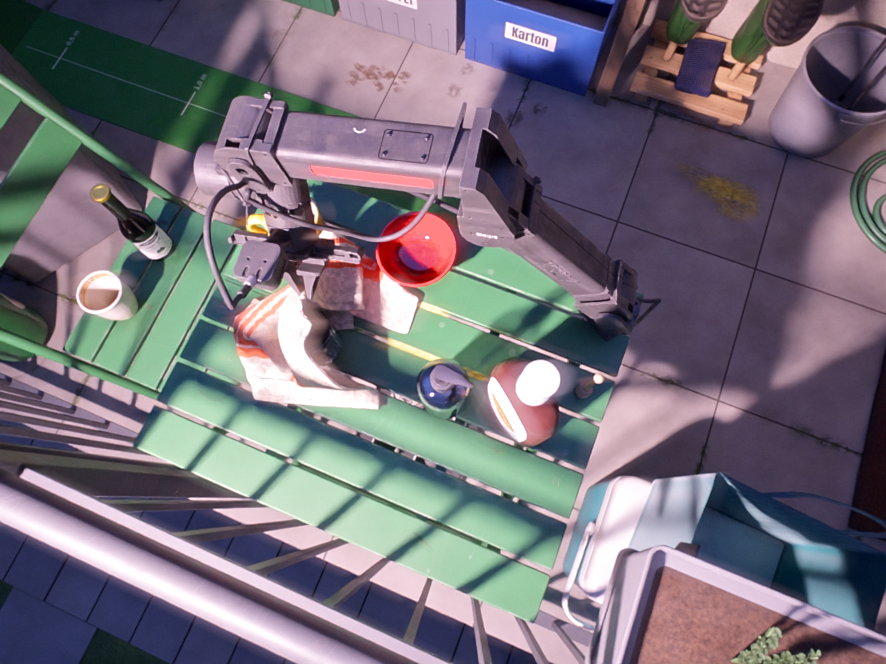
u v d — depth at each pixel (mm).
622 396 1579
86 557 557
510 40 1750
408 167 545
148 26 1969
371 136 557
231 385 886
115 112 1871
